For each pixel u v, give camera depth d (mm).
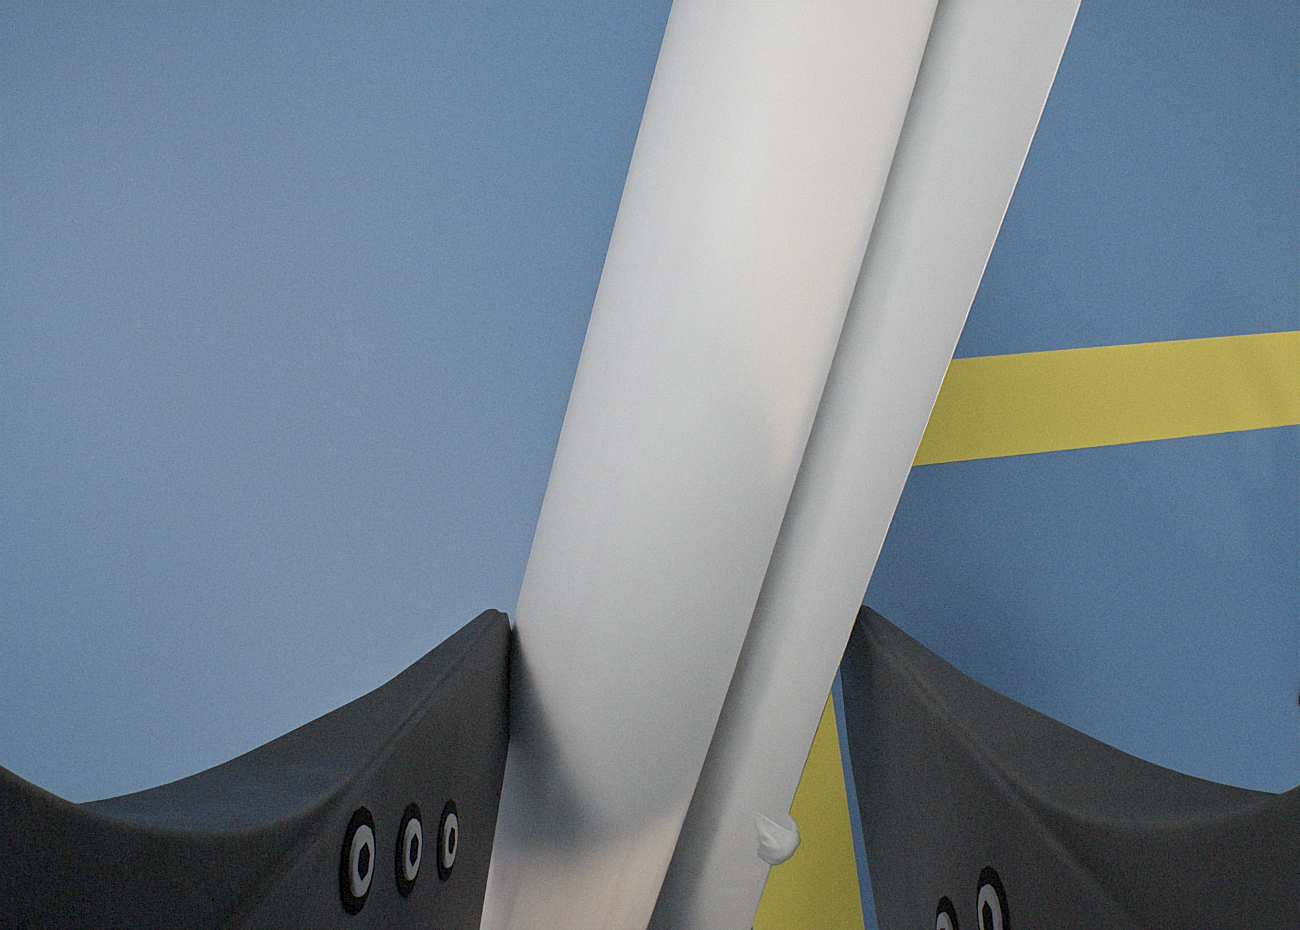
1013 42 119
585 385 136
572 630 137
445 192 366
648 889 151
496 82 375
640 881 149
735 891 157
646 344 129
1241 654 339
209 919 58
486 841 131
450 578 340
